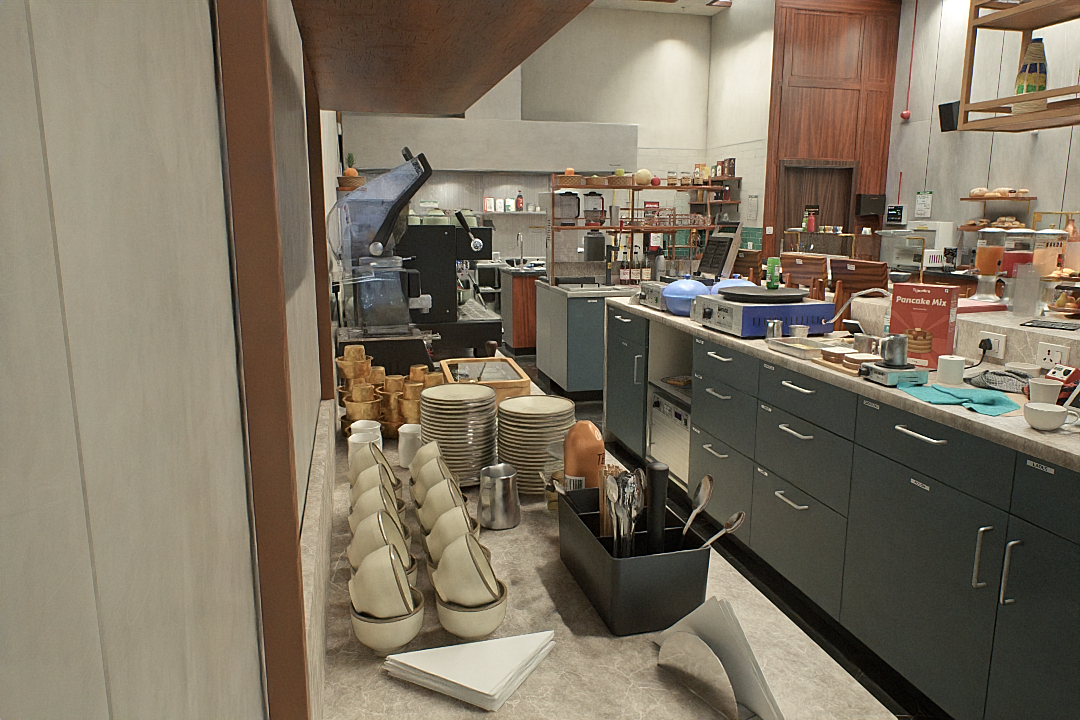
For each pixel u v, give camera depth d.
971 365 2.718
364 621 0.903
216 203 0.434
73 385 0.202
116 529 0.231
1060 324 2.729
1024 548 1.883
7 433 0.162
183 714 0.303
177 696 0.295
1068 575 1.769
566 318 5.951
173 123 0.333
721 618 0.863
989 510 1.983
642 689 0.872
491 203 10.017
